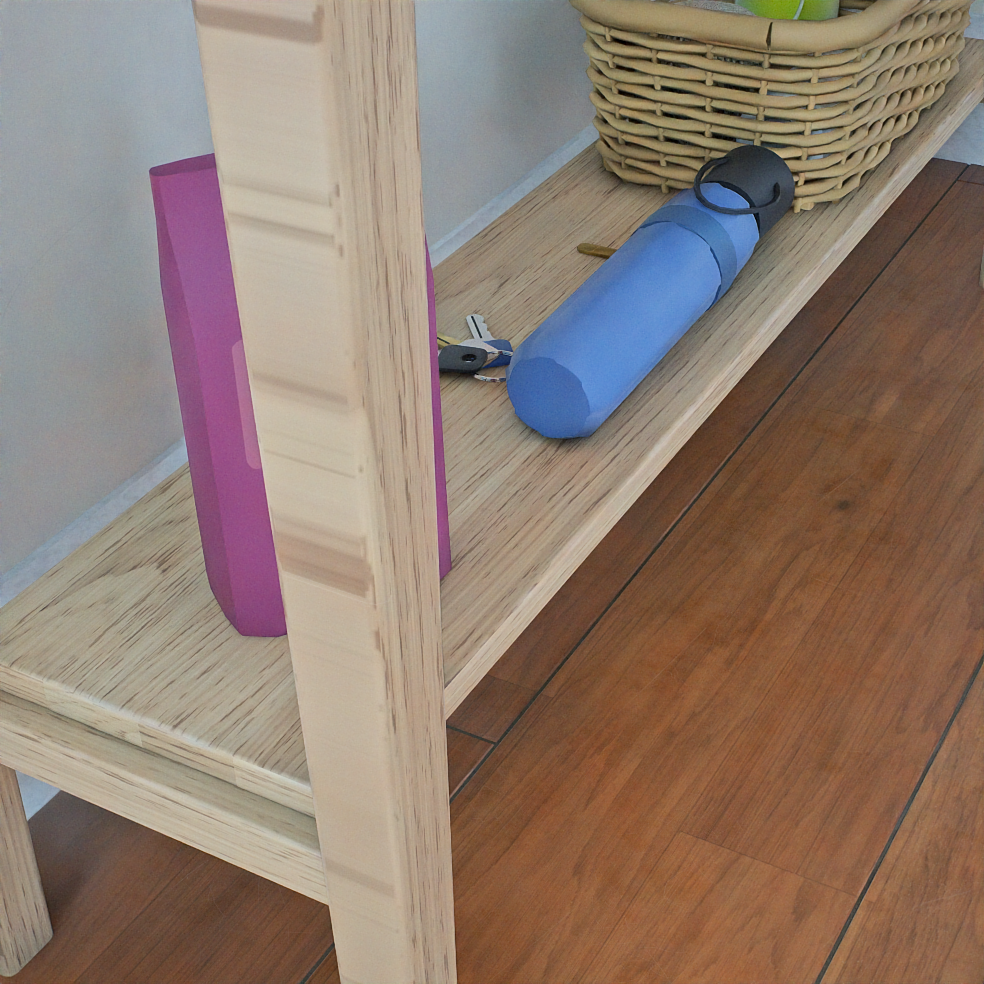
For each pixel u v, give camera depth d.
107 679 0.625
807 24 0.858
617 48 0.916
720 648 0.900
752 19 0.866
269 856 0.587
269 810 0.589
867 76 0.908
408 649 0.506
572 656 0.899
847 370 1.133
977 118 1.380
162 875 0.780
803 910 0.751
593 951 0.735
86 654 0.637
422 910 0.568
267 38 0.395
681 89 0.916
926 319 1.187
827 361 1.144
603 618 0.924
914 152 0.994
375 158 0.418
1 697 0.643
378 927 0.567
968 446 1.053
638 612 0.928
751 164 0.872
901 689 0.869
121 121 0.766
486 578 0.668
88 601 0.664
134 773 0.606
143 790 0.606
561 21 1.112
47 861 0.790
